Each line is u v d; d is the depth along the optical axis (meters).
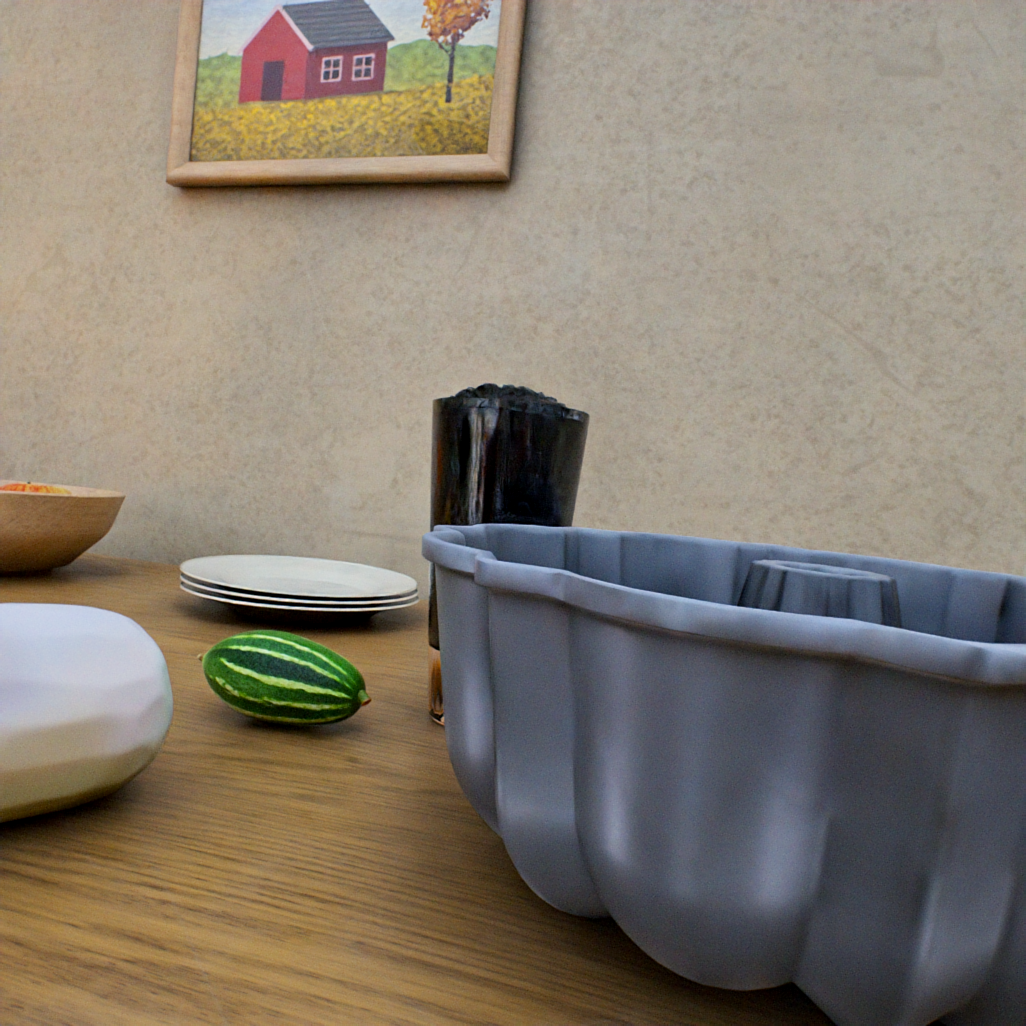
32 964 0.174
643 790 0.160
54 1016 0.158
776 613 0.141
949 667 0.129
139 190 0.933
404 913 0.209
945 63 0.698
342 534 0.856
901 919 0.142
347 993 0.174
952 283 0.695
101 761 0.236
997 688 0.132
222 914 0.200
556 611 0.179
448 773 0.314
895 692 0.139
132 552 0.932
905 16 0.707
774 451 0.735
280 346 0.879
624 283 0.775
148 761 0.256
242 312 0.893
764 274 0.739
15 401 0.981
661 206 0.765
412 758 0.327
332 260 0.862
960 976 0.147
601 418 0.780
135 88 0.936
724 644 0.147
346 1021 0.165
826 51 0.725
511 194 0.807
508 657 0.185
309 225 0.871
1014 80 0.683
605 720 0.166
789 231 0.733
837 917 0.150
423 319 0.833
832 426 0.721
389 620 0.645
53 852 0.223
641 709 0.158
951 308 0.695
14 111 0.986
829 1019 0.181
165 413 0.920
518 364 0.804
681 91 0.761
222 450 0.899
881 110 0.712
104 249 0.946
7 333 0.986
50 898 0.200
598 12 0.784
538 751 0.185
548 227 0.796
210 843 0.237
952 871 0.138
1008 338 0.683
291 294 0.876
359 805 0.275
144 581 0.726
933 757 0.135
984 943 0.146
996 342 0.685
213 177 0.876
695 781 0.153
